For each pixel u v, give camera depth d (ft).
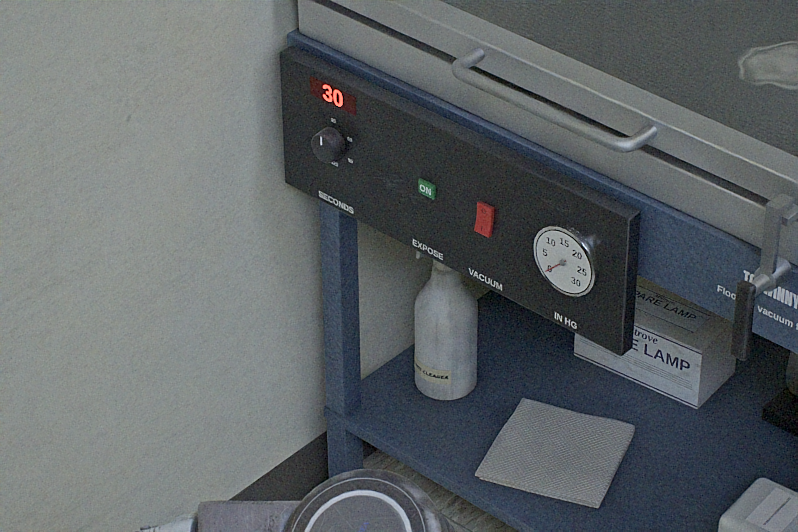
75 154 8.847
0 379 9.030
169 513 10.222
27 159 8.659
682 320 10.388
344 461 10.539
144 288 9.477
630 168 8.369
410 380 10.586
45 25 8.452
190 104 9.239
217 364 10.057
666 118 8.150
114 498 9.880
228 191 9.641
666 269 8.430
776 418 10.285
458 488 10.023
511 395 10.496
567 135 8.514
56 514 9.624
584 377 10.595
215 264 9.769
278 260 10.093
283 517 4.446
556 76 8.391
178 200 9.419
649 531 9.774
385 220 9.281
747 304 7.888
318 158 9.274
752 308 7.906
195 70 9.180
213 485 10.391
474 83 8.441
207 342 9.941
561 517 9.847
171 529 4.501
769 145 8.010
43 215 8.846
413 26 8.794
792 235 7.979
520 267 8.848
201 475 10.291
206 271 9.741
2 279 8.814
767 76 8.552
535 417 10.315
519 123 8.661
